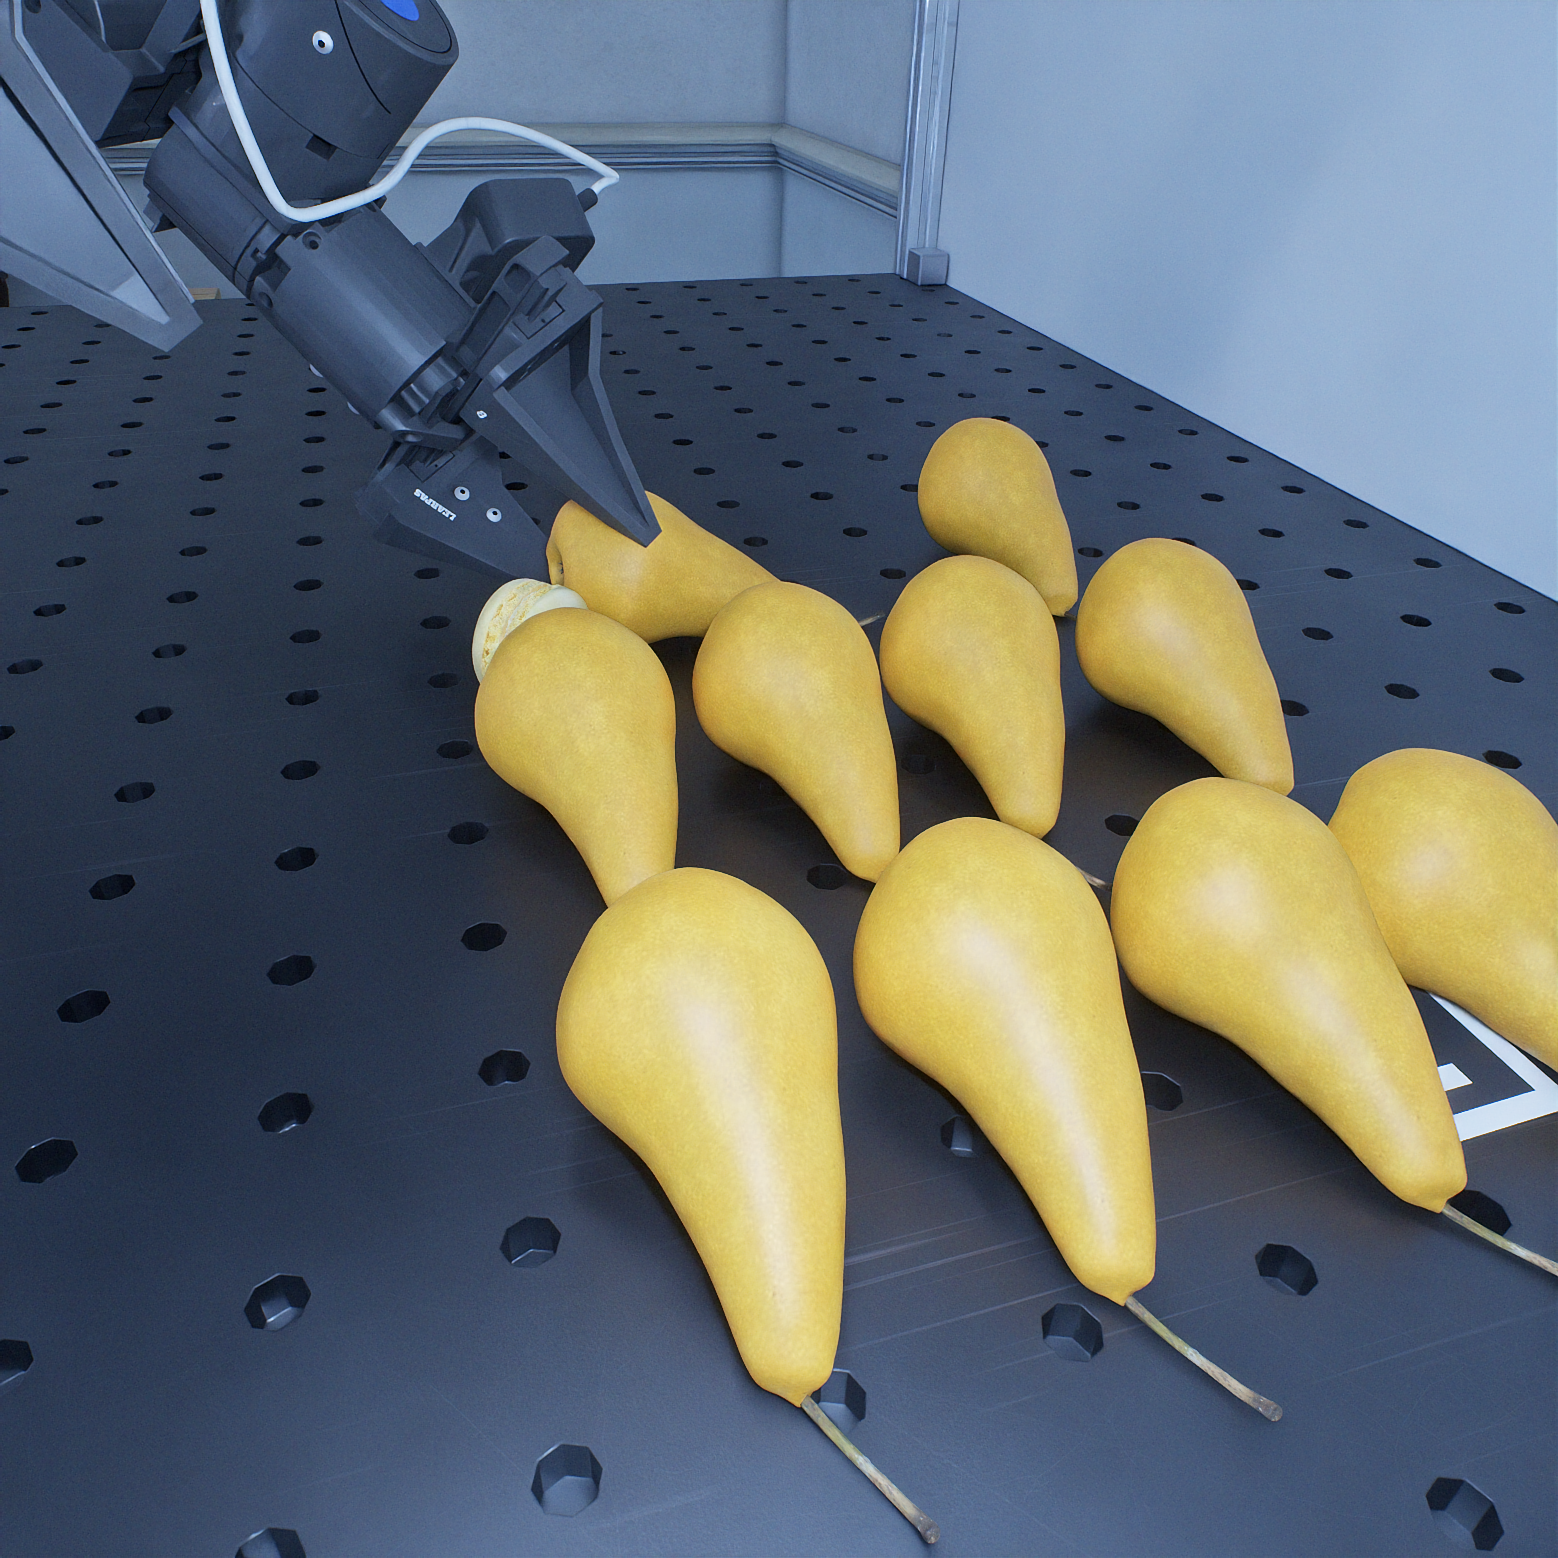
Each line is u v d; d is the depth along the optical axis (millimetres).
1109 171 818
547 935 338
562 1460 224
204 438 684
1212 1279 253
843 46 1983
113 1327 238
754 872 364
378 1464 217
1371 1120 266
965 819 288
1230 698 399
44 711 432
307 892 351
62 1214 259
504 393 390
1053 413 761
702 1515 212
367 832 376
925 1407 228
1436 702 461
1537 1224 266
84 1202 262
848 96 1991
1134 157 789
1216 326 735
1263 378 702
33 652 468
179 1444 220
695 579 458
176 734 421
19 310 921
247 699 442
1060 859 279
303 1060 297
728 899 258
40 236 233
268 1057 298
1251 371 711
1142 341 810
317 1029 306
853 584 539
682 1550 207
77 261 239
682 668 470
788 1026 246
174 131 393
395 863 363
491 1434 222
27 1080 290
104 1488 213
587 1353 236
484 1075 301
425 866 363
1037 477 528
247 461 654
